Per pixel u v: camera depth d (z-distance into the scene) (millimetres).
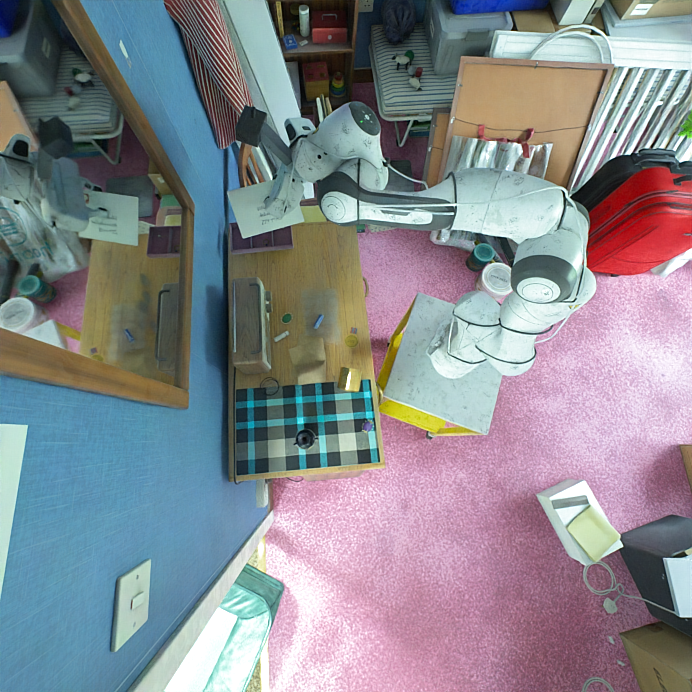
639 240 1697
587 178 2159
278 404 1048
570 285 592
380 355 1979
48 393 392
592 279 669
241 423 1032
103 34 563
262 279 1167
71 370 401
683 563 1419
